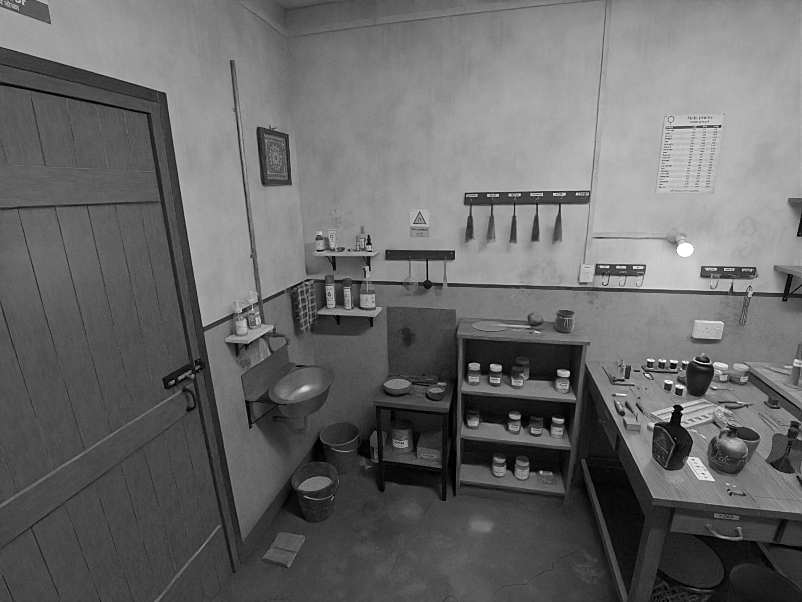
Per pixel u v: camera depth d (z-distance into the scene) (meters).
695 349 1.998
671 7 1.644
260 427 1.970
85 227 1.088
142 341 1.292
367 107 2.057
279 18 1.975
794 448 1.213
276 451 2.128
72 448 1.070
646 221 1.895
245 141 1.761
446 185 2.072
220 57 1.570
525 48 1.818
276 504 2.143
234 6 1.633
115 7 1.115
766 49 1.603
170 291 1.401
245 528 1.865
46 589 0.999
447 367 2.345
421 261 2.214
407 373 2.418
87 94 1.056
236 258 1.737
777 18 1.565
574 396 1.966
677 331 1.996
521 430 2.166
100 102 1.097
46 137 0.974
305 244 2.352
